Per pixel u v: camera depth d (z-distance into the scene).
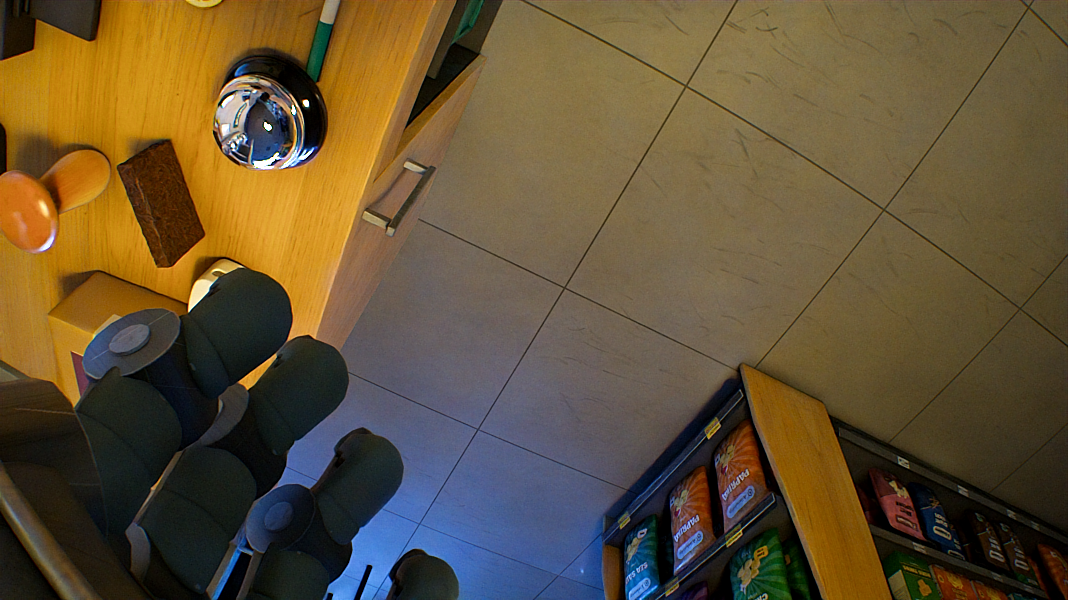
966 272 1.443
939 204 1.357
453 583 0.121
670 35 1.244
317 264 0.552
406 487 2.131
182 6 0.432
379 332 1.763
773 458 1.371
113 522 0.069
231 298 0.093
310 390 0.113
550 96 1.348
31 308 0.636
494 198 1.499
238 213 0.532
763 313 1.586
